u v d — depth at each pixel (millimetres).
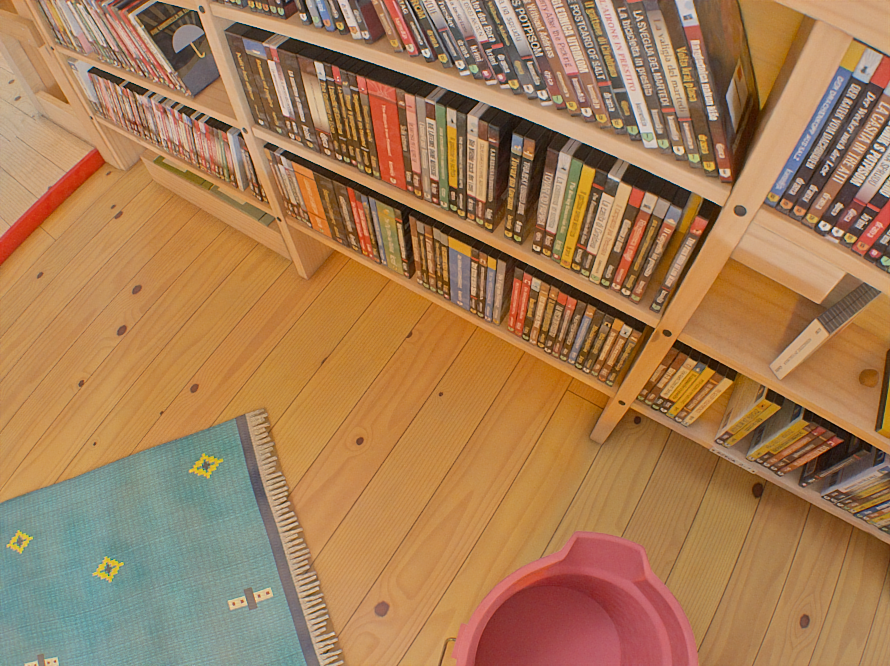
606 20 434
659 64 440
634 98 481
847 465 702
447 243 852
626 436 1100
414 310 1248
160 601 903
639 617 764
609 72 474
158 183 1461
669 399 844
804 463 834
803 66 354
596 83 491
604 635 895
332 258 1321
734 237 521
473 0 485
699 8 390
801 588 925
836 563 945
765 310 708
